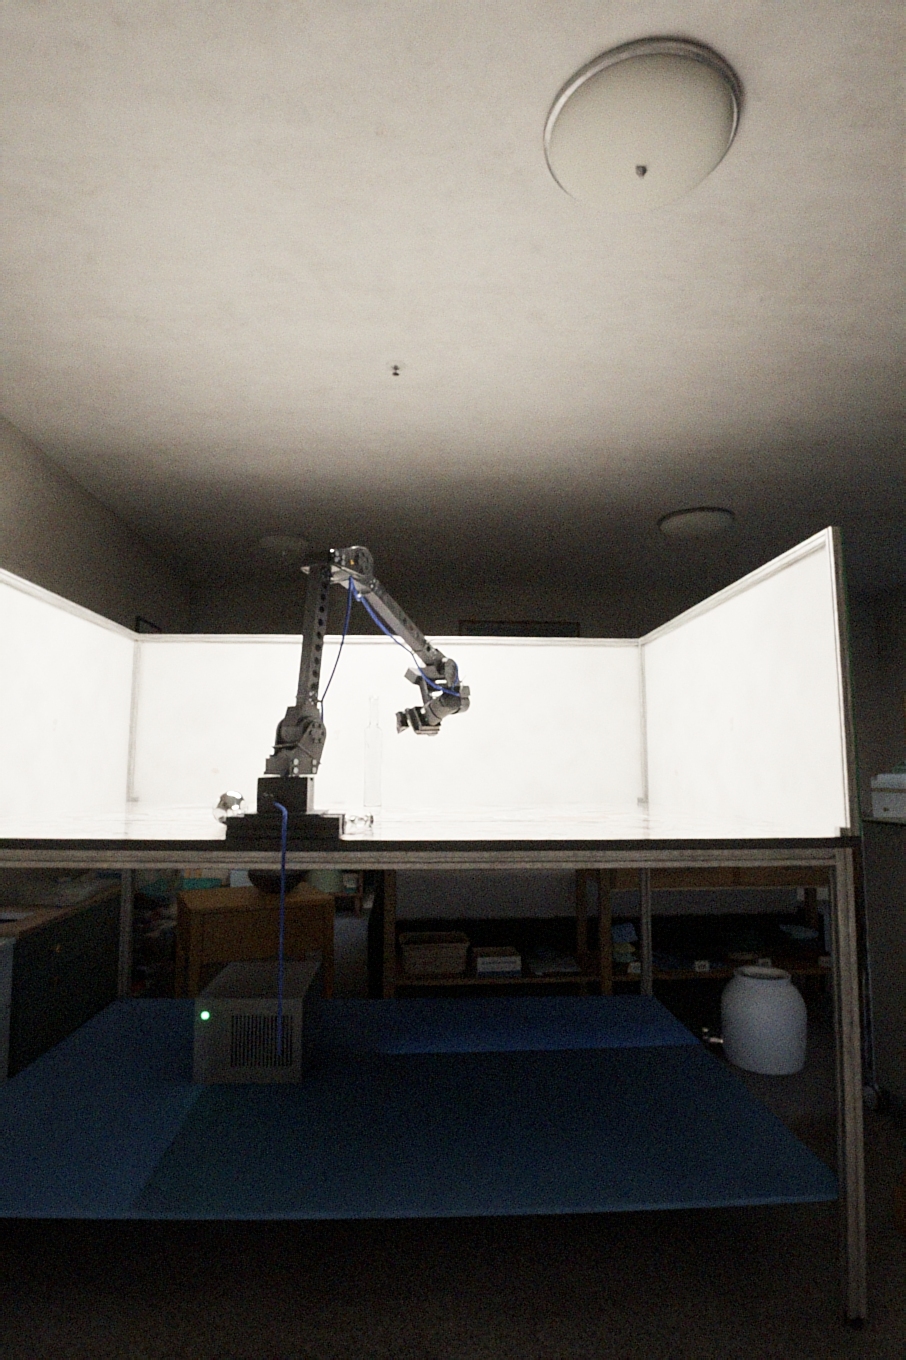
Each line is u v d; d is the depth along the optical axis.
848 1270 1.249
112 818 1.731
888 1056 2.015
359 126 1.528
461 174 1.660
